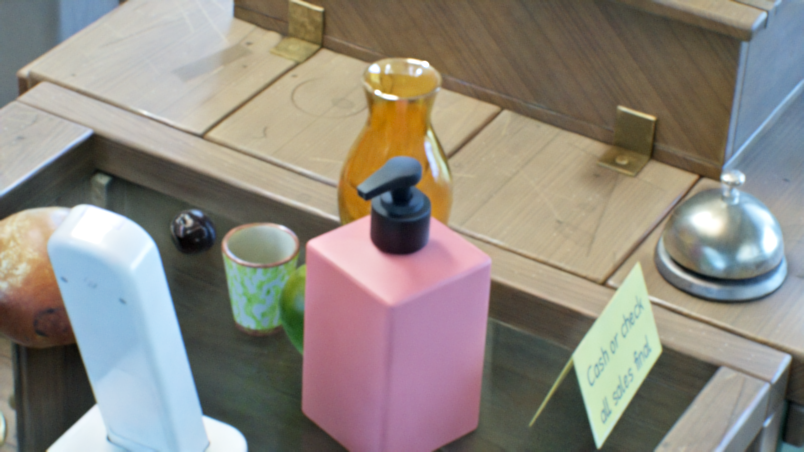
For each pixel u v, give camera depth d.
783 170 1.566
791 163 1.575
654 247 1.468
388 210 1.214
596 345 1.298
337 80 1.642
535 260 1.462
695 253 1.421
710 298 1.425
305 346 1.280
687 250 1.425
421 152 1.563
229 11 1.725
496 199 1.517
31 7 2.633
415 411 1.255
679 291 1.435
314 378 1.284
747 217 1.424
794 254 1.477
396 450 1.260
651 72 1.535
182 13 1.718
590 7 1.536
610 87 1.559
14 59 2.677
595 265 1.456
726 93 1.511
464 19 1.598
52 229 1.351
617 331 1.324
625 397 1.332
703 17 1.482
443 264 1.226
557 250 1.468
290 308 1.303
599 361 1.301
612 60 1.547
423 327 1.223
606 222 1.499
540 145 1.579
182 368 1.172
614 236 1.486
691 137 1.543
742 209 1.427
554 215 1.504
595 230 1.491
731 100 1.511
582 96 1.575
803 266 1.466
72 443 1.227
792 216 1.516
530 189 1.530
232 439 1.235
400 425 1.252
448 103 1.622
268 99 1.614
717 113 1.522
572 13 1.546
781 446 1.431
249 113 1.596
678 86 1.528
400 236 1.215
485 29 1.592
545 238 1.480
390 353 1.215
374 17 1.641
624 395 1.331
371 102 1.618
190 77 1.636
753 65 1.524
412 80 1.648
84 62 1.647
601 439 1.301
